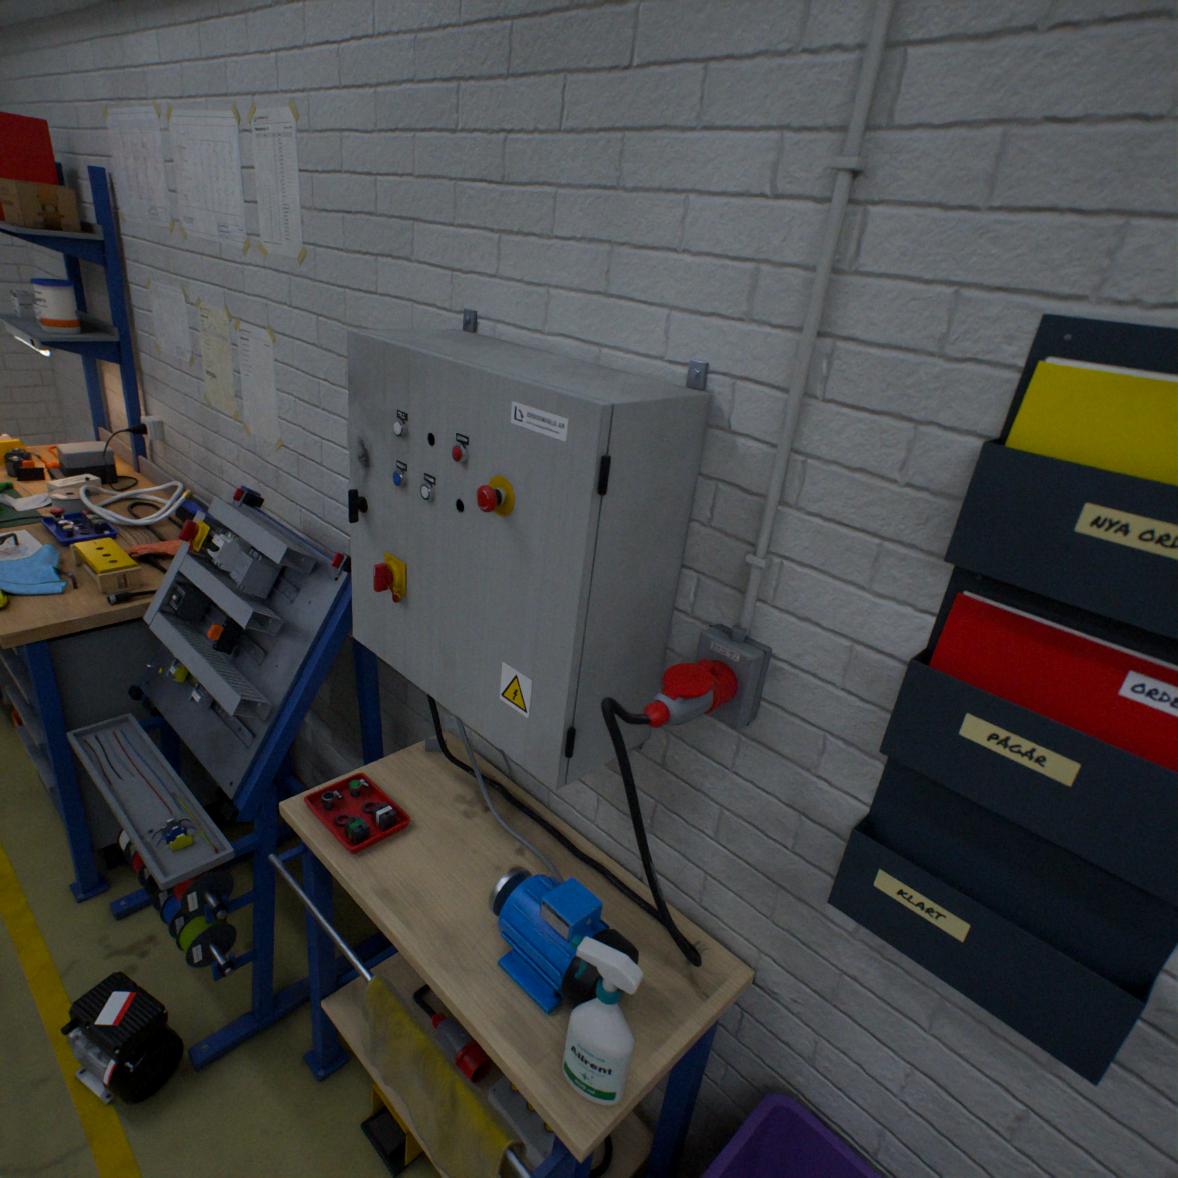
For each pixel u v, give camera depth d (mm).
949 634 930
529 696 1188
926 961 1019
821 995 1227
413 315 1564
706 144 1020
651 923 1359
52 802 2572
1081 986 886
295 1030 1945
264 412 2156
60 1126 1713
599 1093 1054
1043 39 751
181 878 1579
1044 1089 1002
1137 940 879
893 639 1000
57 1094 1769
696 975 1271
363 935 2218
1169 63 696
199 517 1895
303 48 1613
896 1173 1207
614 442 984
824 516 1028
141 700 1993
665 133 1060
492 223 1340
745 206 1002
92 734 1975
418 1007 1755
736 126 985
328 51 1555
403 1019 1236
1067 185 762
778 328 1010
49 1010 1938
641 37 1052
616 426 975
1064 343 791
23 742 2310
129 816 1731
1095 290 765
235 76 1833
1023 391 826
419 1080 1204
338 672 2217
